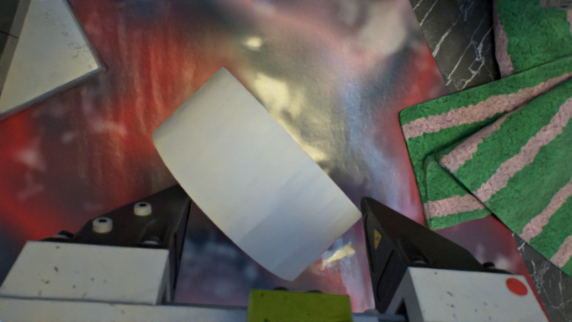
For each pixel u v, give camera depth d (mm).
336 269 299
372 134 292
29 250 133
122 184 284
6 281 125
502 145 267
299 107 287
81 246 137
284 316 116
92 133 280
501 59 283
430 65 291
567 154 281
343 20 285
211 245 292
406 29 288
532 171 273
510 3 275
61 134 279
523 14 275
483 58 292
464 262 162
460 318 137
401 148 294
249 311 116
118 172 284
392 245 167
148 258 137
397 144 294
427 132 290
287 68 285
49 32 263
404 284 152
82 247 137
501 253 305
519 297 148
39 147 279
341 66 287
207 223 290
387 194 296
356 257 299
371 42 287
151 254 139
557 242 302
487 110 282
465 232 302
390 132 293
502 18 278
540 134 265
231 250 293
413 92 292
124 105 280
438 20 288
